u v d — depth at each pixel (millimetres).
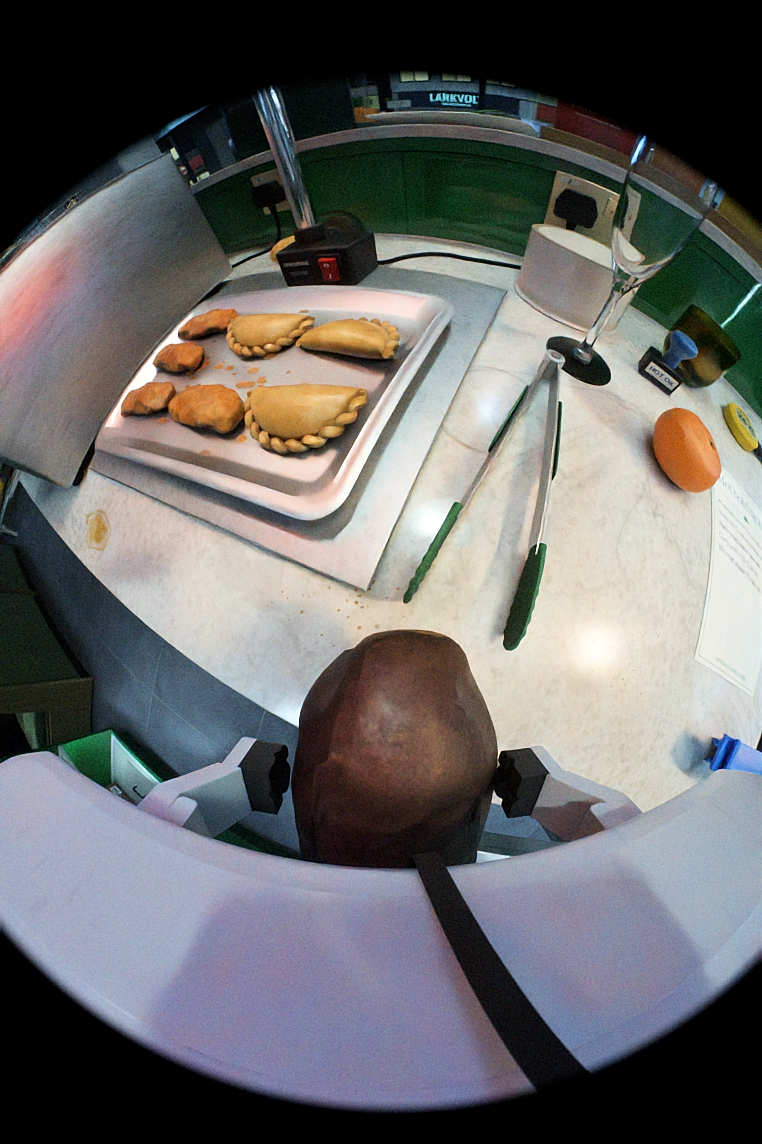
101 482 199
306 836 60
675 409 125
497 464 170
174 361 168
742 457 154
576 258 104
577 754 149
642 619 154
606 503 163
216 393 152
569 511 164
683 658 148
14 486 142
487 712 78
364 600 167
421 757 57
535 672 157
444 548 167
